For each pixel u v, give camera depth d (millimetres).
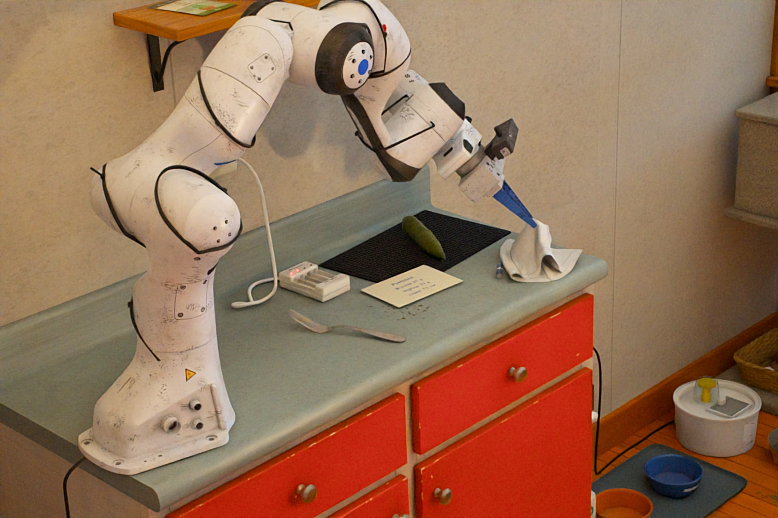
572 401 2677
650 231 3551
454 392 2414
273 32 2023
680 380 3809
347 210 2737
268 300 2525
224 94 1991
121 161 2027
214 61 2012
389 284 2557
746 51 3655
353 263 2652
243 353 2344
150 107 2372
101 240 2368
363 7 2159
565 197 3263
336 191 2730
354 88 2098
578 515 2788
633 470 3552
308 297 2531
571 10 3107
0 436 2260
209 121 1983
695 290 3775
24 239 2264
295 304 2506
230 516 2104
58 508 2198
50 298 2326
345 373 2268
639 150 3428
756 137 3579
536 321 2548
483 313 2445
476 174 2523
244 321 2452
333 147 2696
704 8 3471
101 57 2282
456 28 2859
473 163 2548
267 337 2393
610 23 3219
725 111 3657
